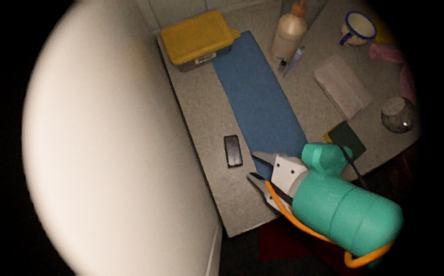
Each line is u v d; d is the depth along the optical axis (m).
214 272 0.200
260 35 0.515
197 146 0.450
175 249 0.126
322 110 0.461
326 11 0.534
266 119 0.451
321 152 0.185
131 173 0.110
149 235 0.100
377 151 0.434
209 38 0.439
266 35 0.515
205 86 0.484
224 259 1.189
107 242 0.066
